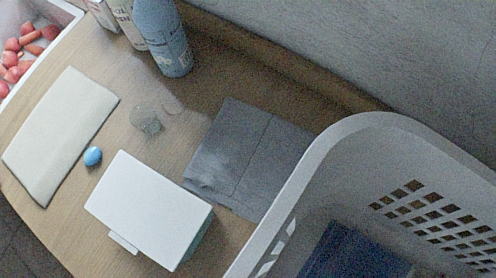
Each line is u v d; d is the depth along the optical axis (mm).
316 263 452
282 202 262
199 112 591
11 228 1350
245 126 563
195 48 650
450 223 495
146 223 425
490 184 260
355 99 536
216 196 524
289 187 266
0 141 577
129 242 414
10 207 1393
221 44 652
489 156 439
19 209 517
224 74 622
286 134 558
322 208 514
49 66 650
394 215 507
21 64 847
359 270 429
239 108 575
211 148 551
